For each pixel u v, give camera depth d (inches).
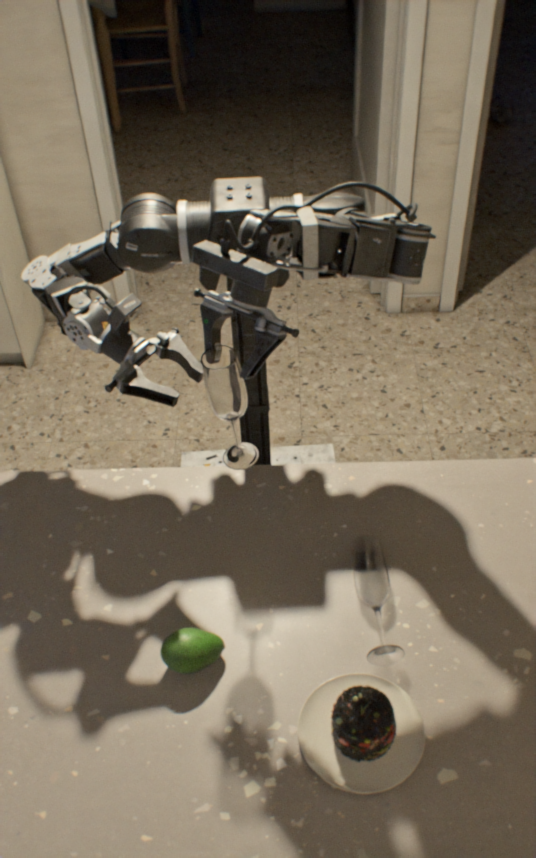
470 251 136.73
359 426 109.58
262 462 71.80
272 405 112.99
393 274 49.74
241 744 49.91
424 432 108.37
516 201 146.96
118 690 52.65
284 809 47.18
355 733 47.25
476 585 57.09
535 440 106.65
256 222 46.96
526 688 51.72
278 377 116.91
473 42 99.13
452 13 97.41
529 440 106.69
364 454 106.06
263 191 55.45
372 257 48.46
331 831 46.25
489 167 155.65
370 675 52.08
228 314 49.75
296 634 54.96
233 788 48.10
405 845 45.60
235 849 45.78
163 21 164.72
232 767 48.96
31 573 59.18
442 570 58.05
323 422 110.35
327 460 79.92
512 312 125.13
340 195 56.70
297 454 80.06
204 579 58.27
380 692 48.91
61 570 59.26
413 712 50.39
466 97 103.63
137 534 61.26
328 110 174.79
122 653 54.47
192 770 48.92
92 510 63.02
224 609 56.51
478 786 47.66
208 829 46.57
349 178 154.75
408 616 55.60
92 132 106.98
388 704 48.44
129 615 56.46
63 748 50.14
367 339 121.98
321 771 48.09
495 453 105.34
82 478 65.32
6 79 103.00
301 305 128.27
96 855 45.84
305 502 62.78
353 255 48.58
